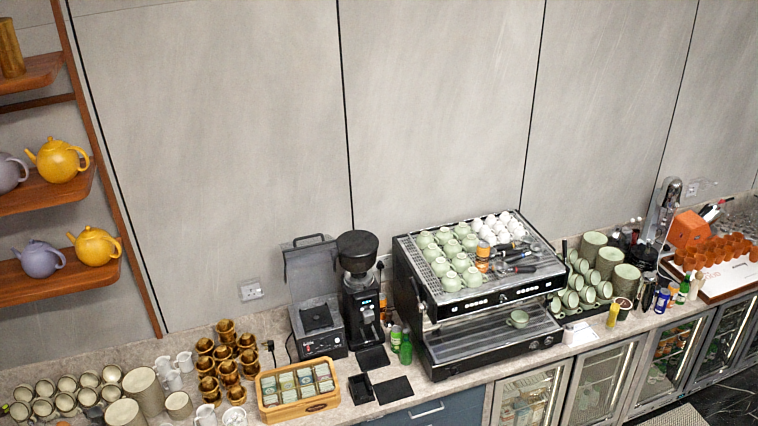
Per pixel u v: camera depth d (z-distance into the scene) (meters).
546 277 2.432
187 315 2.599
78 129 2.007
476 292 2.346
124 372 2.618
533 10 2.390
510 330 2.609
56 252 1.986
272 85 2.174
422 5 2.212
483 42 2.388
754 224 3.550
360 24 2.167
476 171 2.740
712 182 3.425
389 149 2.504
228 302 2.641
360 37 2.194
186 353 2.629
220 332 2.581
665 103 2.937
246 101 2.172
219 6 1.962
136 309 2.488
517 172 2.834
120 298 2.431
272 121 2.250
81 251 2.014
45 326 2.370
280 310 2.746
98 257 2.036
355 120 2.372
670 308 2.927
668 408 3.514
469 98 2.509
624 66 2.715
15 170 1.820
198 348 2.636
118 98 2.002
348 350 2.726
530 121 2.695
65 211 2.145
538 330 2.606
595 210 3.181
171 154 2.179
